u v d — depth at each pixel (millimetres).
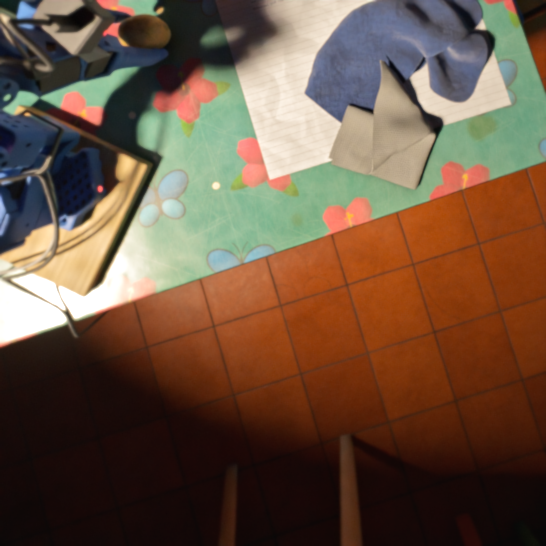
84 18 201
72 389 1066
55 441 1059
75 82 249
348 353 1073
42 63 208
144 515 1051
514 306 1080
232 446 1060
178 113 353
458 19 336
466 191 1095
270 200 350
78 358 1070
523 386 1070
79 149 337
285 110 353
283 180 351
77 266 332
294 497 1054
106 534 1048
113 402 1065
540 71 1112
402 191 350
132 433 1061
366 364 1071
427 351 1074
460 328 1077
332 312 1078
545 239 1089
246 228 348
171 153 351
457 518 1043
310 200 350
